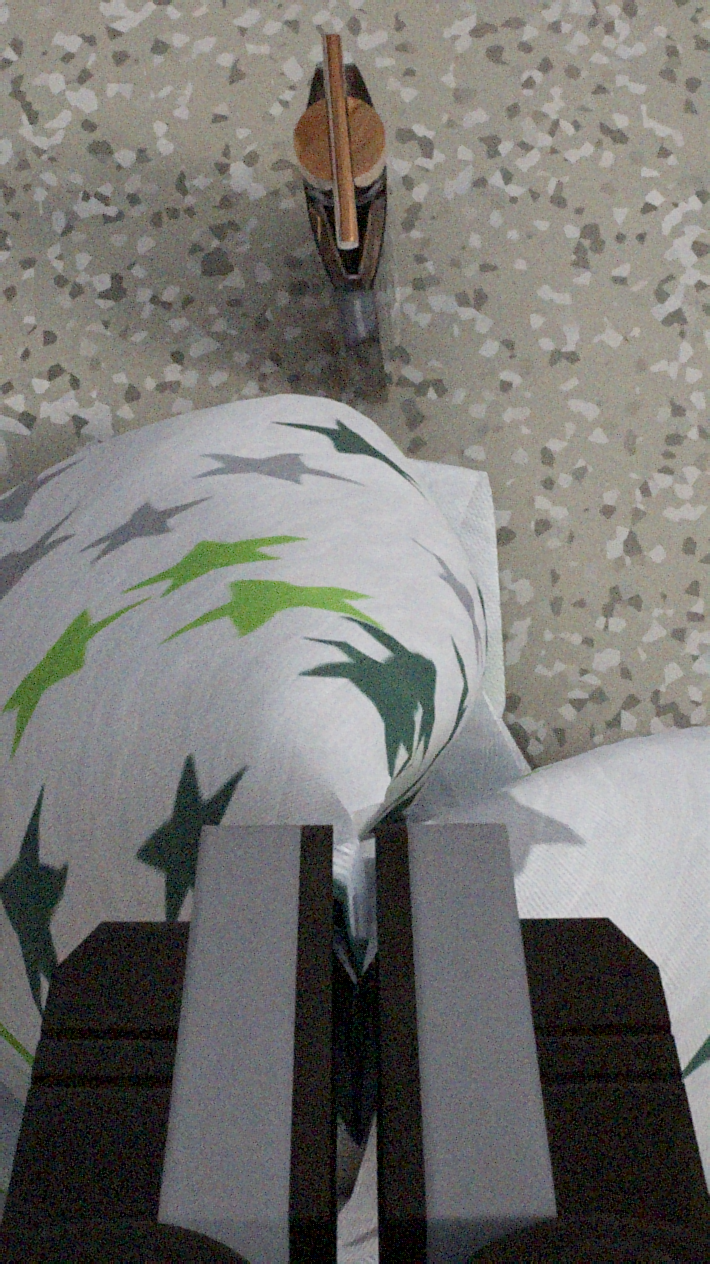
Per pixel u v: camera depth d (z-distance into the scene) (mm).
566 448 350
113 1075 111
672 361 351
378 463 273
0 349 357
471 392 352
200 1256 90
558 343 352
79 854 173
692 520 347
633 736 342
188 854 152
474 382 352
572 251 355
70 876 175
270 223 358
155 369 355
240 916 117
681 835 166
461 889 119
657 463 348
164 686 176
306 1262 95
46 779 187
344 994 123
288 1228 94
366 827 199
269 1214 95
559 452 349
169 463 260
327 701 155
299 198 358
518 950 113
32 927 184
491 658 342
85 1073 111
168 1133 100
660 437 349
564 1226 92
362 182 294
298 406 291
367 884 126
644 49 360
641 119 358
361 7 364
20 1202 102
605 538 347
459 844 123
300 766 142
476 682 226
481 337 353
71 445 353
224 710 159
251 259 357
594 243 355
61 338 356
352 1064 118
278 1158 98
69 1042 114
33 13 366
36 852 184
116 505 251
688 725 341
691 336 352
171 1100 102
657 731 342
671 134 357
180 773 158
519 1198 95
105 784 171
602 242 355
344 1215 167
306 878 120
